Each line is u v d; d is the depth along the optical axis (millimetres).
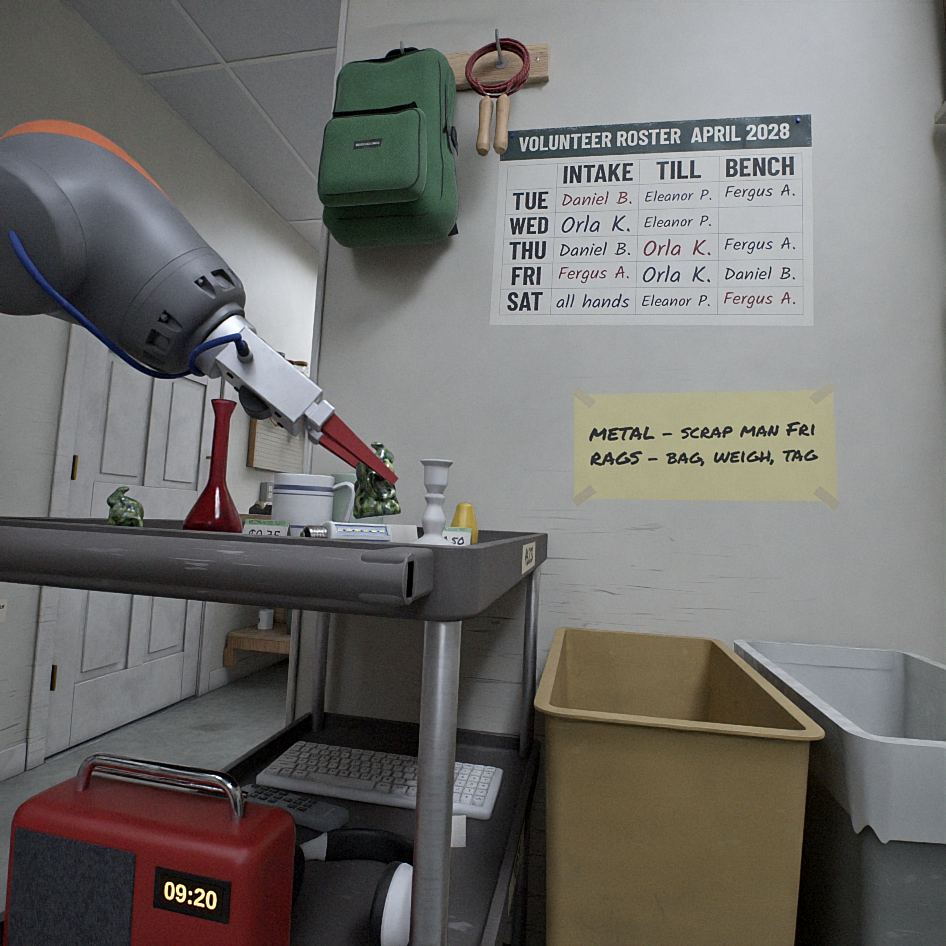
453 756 391
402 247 1239
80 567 362
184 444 2739
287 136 2724
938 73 1064
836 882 598
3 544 375
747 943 544
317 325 1246
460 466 1165
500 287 1187
